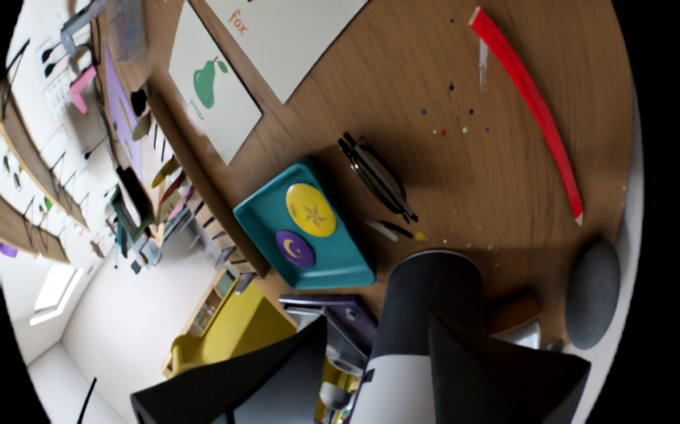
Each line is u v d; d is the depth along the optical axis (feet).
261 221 0.885
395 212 0.461
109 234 5.231
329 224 0.673
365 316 0.867
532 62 0.223
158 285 8.987
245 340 2.054
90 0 0.792
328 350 1.128
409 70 0.379
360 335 1.002
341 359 1.110
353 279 0.733
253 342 2.102
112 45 0.884
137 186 2.118
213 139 0.772
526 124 0.286
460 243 0.516
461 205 0.462
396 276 0.619
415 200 0.523
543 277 0.390
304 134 0.578
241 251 0.989
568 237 0.285
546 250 0.354
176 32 0.581
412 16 0.322
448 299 0.438
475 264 0.504
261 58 0.506
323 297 0.991
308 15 0.403
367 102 0.457
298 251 0.838
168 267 9.751
